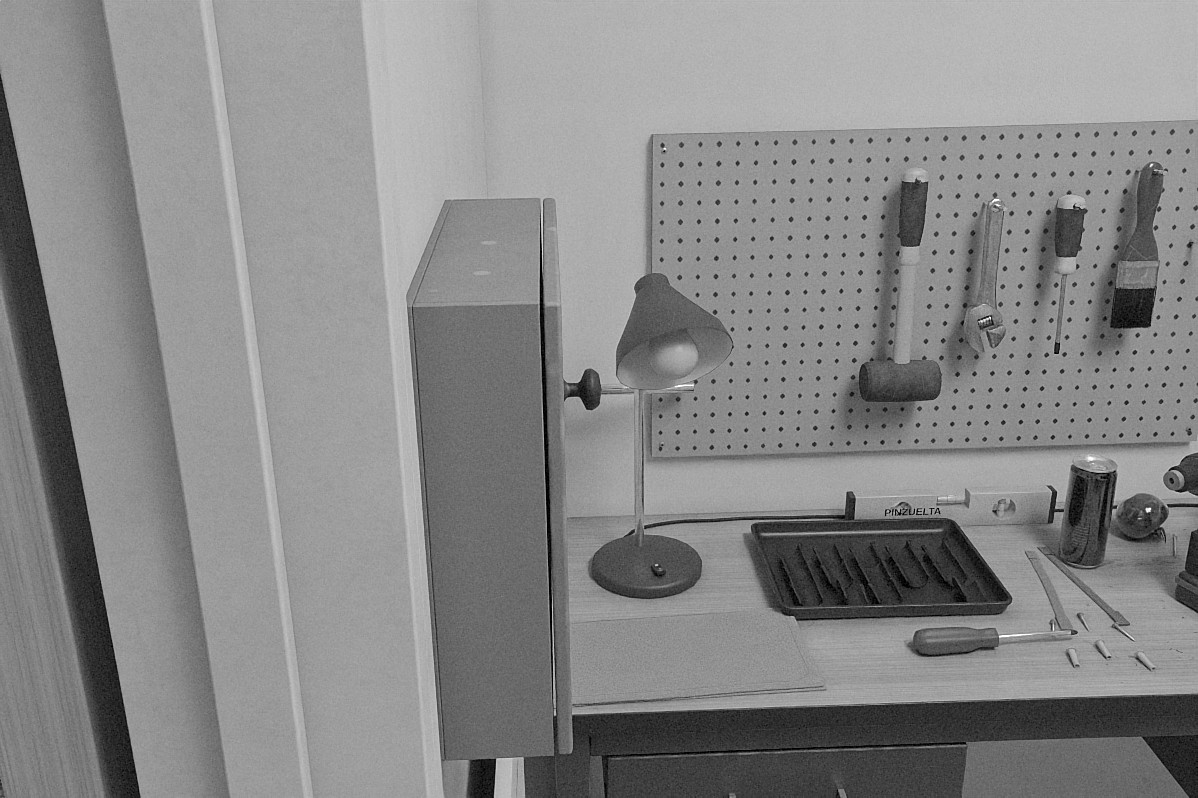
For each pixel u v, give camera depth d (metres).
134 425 0.508
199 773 0.576
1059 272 1.532
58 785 0.575
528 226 0.802
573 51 1.468
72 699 0.561
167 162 0.455
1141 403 1.665
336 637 0.552
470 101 1.240
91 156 0.466
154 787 0.577
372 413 0.512
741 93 1.497
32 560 0.532
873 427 1.658
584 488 1.689
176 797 0.580
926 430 1.664
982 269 1.537
